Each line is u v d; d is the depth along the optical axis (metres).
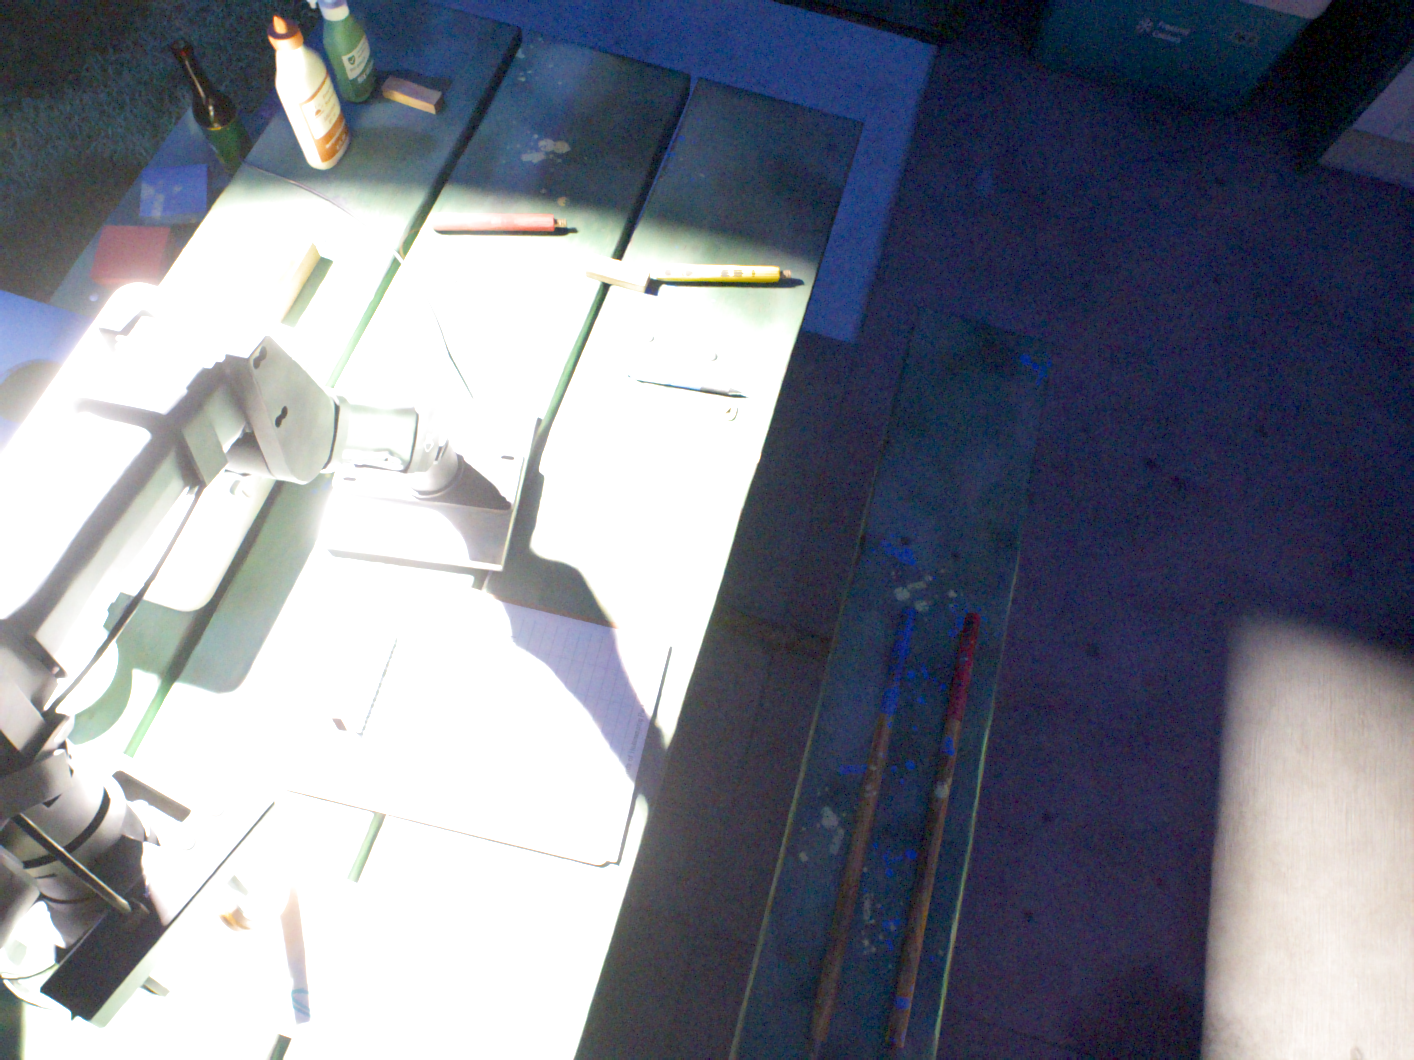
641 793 0.845
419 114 1.147
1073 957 1.529
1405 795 1.678
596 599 0.915
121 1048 0.738
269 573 0.902
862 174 2.174
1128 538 1.844
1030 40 2.373
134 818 0.492
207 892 0.463
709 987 1.473
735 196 1.131
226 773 0.826
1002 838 1.597
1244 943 1.557
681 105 1.204
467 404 0.974
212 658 0.865
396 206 1.088
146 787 0.531
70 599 0.401
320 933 0.780
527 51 1.202
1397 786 1.683
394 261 1.063
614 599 0.916
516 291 1.053
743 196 1.132
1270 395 2.007
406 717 0.853
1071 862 1.589
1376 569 1.857
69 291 1.371
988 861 1.580
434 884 0.802
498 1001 0.770
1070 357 2.009
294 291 1.019
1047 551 1.820
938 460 1.364
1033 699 1.699
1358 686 1.755
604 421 0.995
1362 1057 1.501
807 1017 1.061
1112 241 2.147
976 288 2.065
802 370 1.946
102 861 0.465
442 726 0.852
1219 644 1.768
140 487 0.436
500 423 0.968
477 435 0.960
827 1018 1.044
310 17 2.257
